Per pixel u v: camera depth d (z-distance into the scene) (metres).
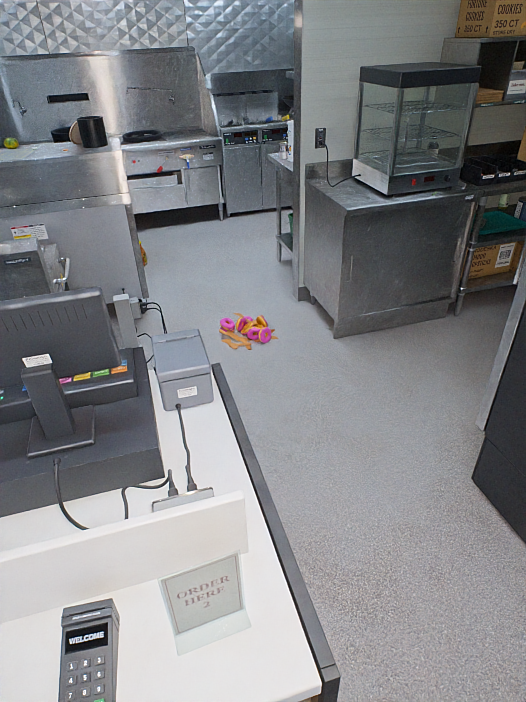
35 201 2.765
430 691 1.463
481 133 3.221
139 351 1.341
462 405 2.533
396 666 1.523
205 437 1.197
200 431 1.216
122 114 4.975
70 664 0.736
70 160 2.701
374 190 2.797
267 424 2.467
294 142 2.998
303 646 0.787
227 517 0.851
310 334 3.165
